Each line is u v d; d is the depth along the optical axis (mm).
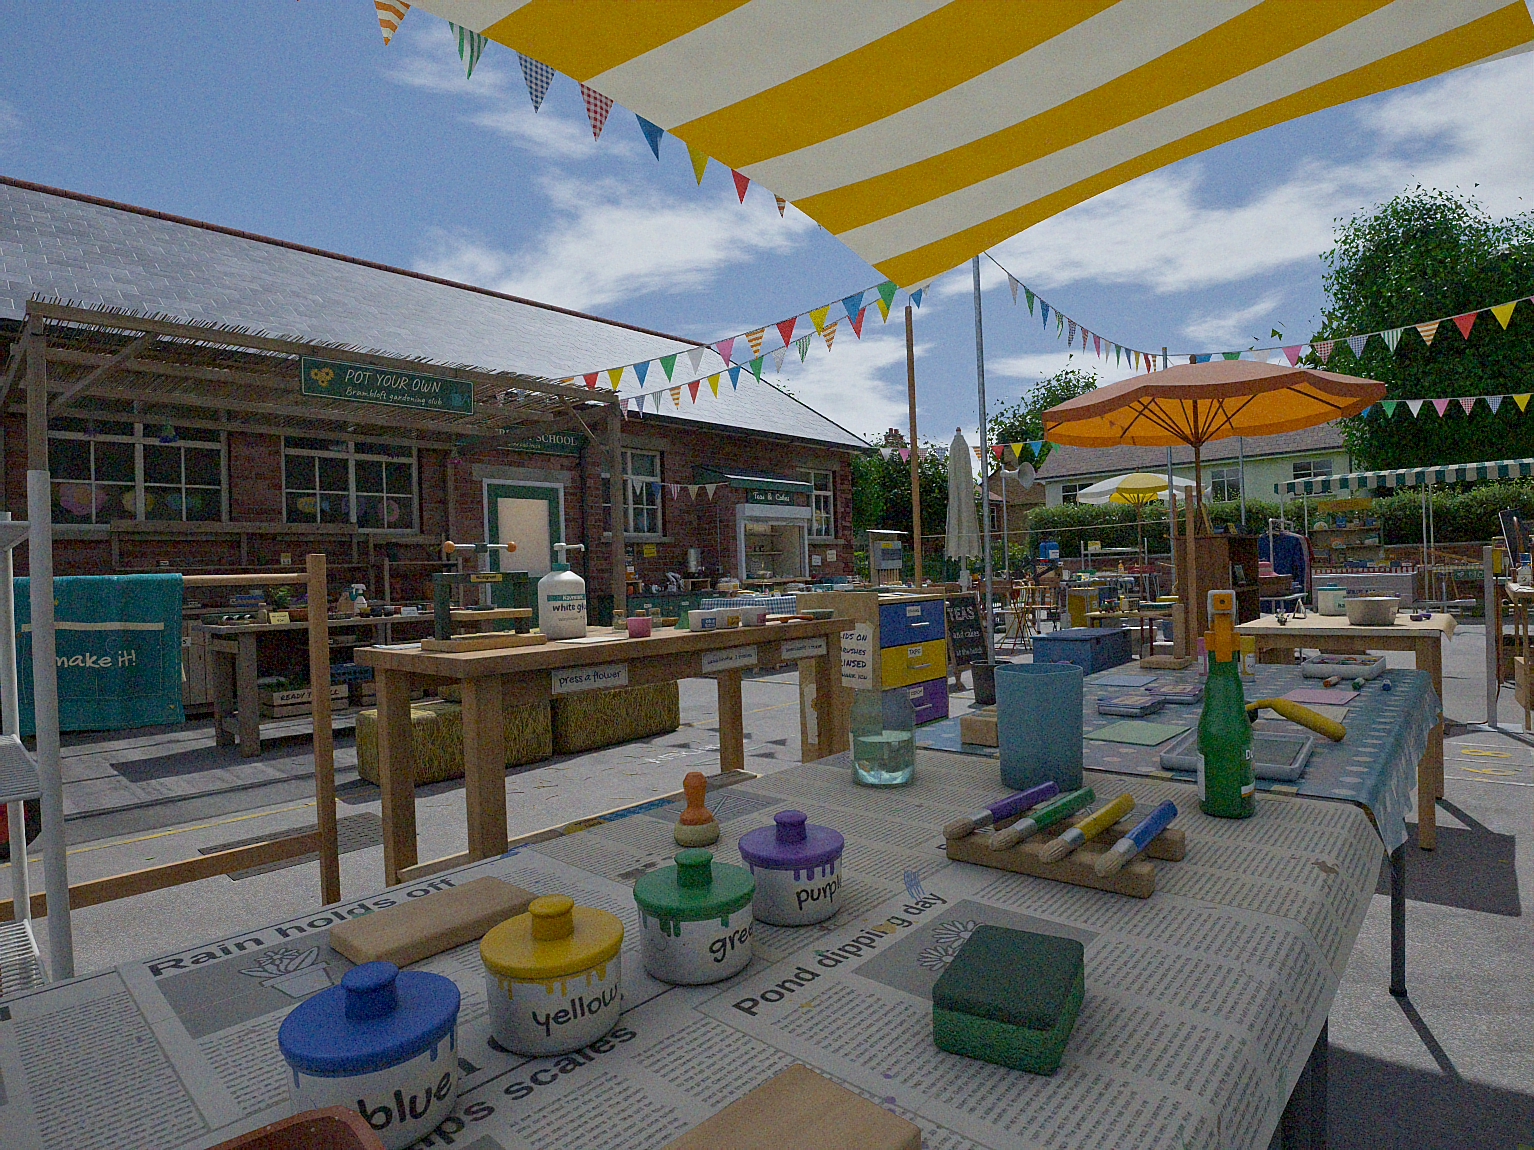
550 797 3648
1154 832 668
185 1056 432
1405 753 1109
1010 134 2772
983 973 442
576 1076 412
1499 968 1775
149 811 3552
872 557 13398
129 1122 374
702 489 10781
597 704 4670
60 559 5970
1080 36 2255
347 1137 251
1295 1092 792
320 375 4743
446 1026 373
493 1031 441
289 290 8684
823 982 502
